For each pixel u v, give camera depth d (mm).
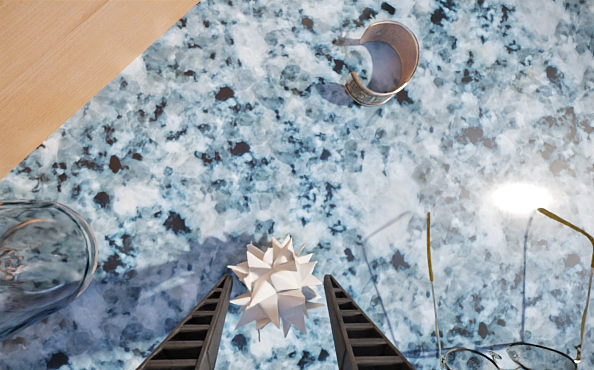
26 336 177
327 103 196
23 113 155
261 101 193
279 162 192
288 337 189
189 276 186
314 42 197
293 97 195
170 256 185
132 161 185
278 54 195
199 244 187
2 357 175
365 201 196
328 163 195
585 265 208
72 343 179
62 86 161
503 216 204
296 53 196
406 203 199
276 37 195
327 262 193
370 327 115
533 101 208
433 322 197
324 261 193
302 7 197
